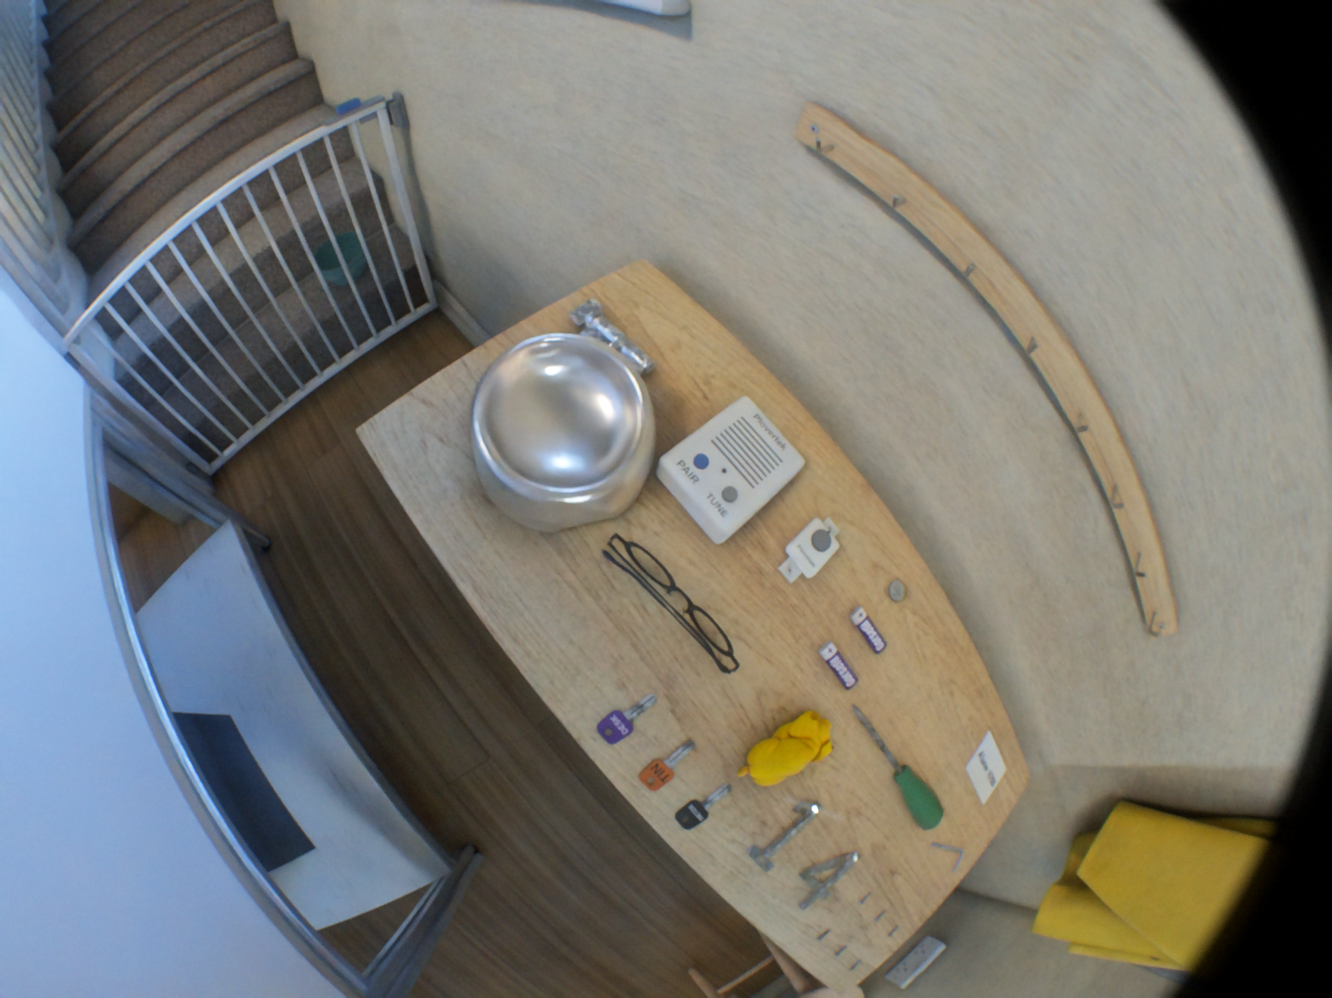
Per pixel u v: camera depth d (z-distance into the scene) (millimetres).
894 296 310
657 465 431
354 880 748
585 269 704
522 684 1125
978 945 338
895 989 419
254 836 619
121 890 138
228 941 200
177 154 836
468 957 859
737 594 410
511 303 1032
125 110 641
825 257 349
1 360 240
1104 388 150
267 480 1295
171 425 1134
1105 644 199
